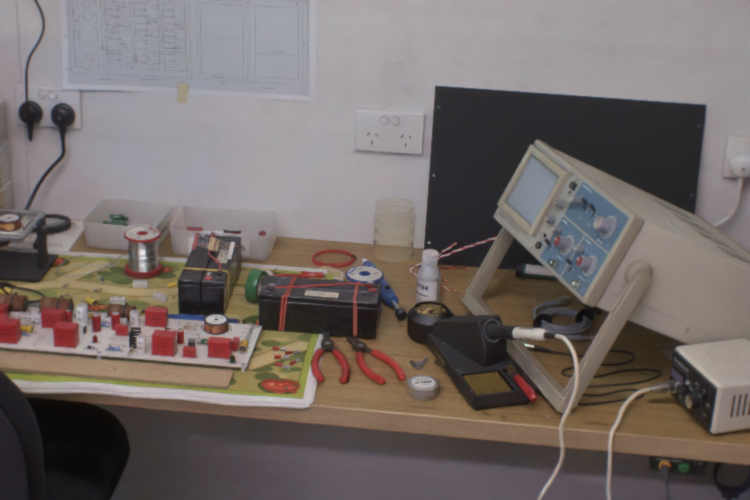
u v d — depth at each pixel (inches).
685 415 76.02
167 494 106.35
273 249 94.45
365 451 102.71
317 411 75.74
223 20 90.91
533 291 89.85
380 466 103.07
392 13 89.46
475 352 78.39
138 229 89.65
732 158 89.88
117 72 93.14
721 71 88.40
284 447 103.42
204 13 90.89
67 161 96.32
